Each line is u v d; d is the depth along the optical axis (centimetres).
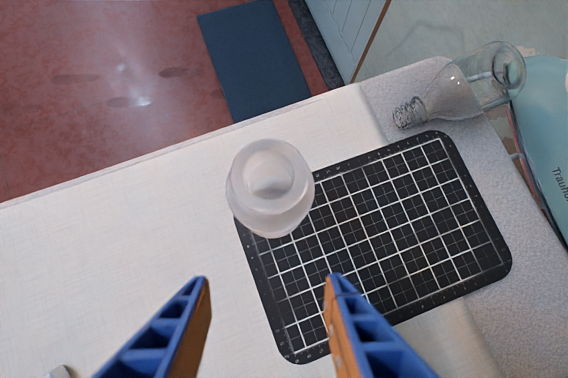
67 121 123.4
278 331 28.0
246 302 28.7
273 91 129.8
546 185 32.8
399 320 28.7
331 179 31.4
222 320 28.3
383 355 7.2
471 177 32.2
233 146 31.9
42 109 124.0
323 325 28.3
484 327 29.3
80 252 29.0
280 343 27.8
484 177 32.6
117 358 6.8
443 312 29.3
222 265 29.4
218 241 29.8
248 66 131.9
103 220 29.7
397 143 32.6
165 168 31.1
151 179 30.8
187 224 30.1
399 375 7.5
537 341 29.2
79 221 29.6
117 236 29.5
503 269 30.2
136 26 134.2
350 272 29.5
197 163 31.4
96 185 30.4
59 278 28.4
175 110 126.6
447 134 33.5
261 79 130.8
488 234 30.9
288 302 28.6
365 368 6.6
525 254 31.0
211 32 134.4
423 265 30.0
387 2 74.8
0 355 26.9
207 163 31.4
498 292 30.0
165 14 136.3
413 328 28.9
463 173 32.2
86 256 29.0
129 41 132.5
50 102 124.8
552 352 29.1
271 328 28.1
